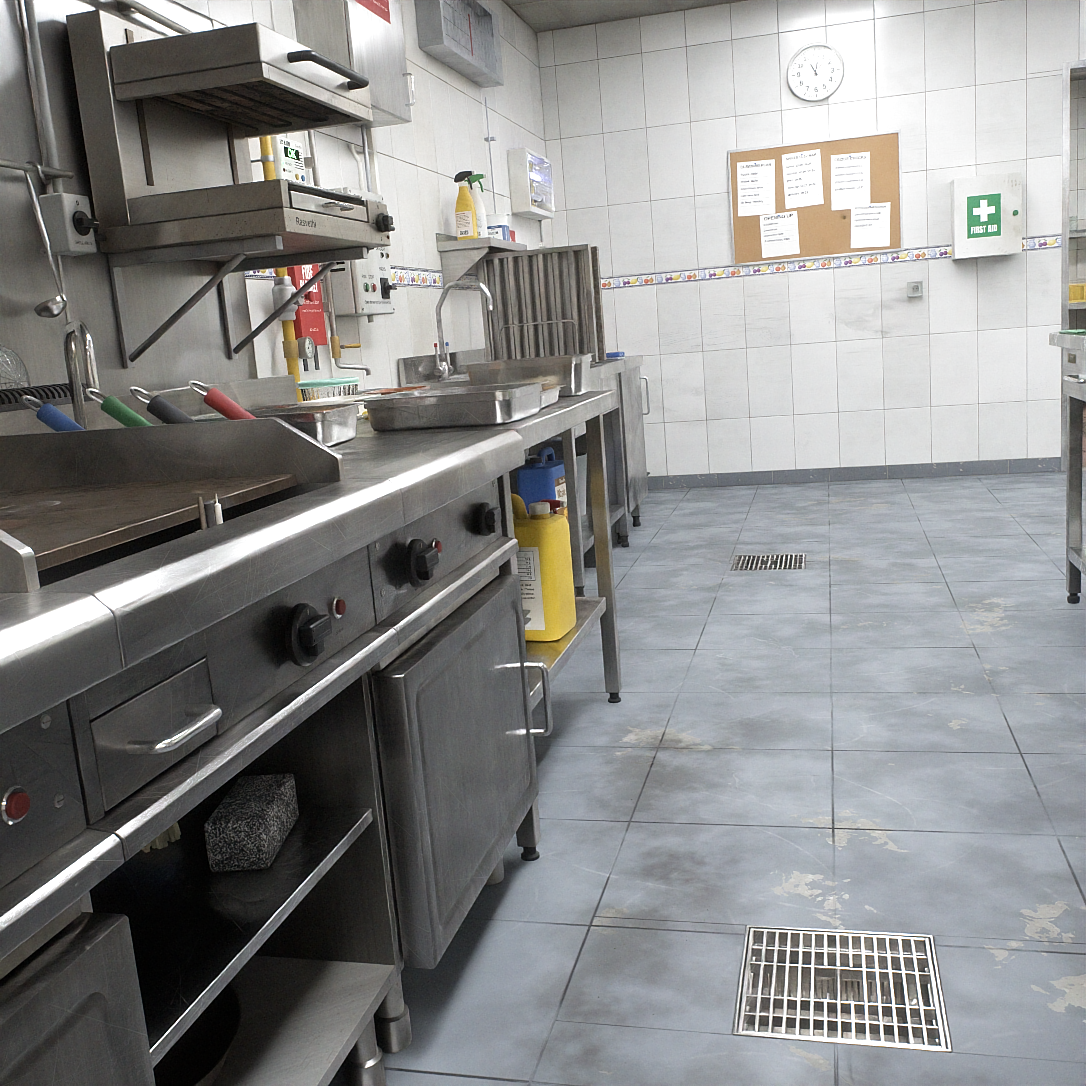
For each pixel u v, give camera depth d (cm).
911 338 632.4
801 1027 163.5
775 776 247.8
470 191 477.7
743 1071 152.1
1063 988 164.3
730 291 651.7
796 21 614.5
